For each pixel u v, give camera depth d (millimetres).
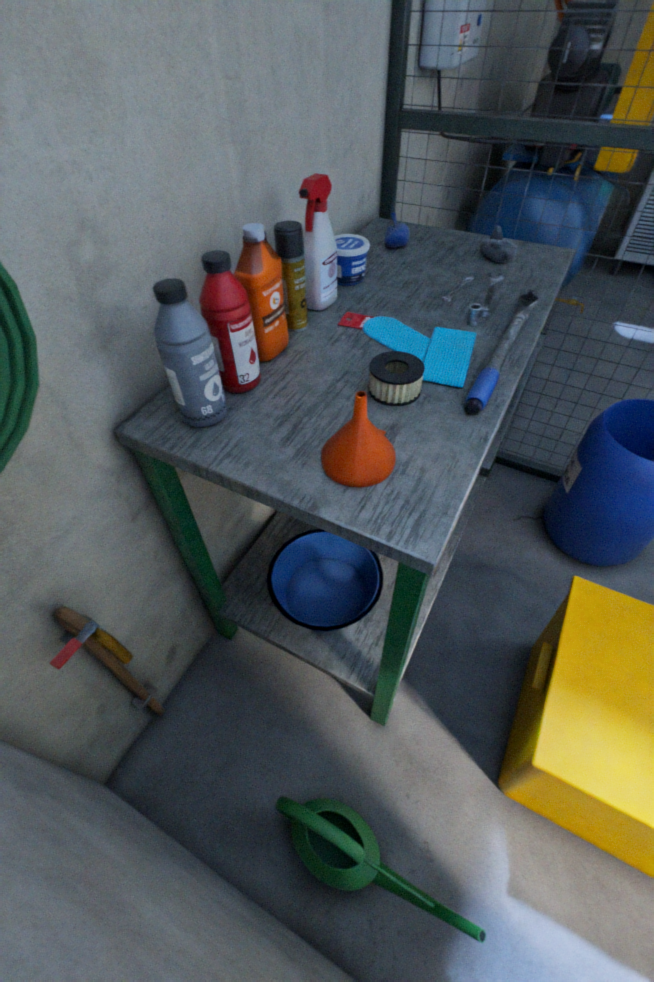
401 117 1281
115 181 668
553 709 960
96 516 863
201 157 789
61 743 1003
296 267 909
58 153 589
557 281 1137
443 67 1336
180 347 688
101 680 1051
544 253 1246
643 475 1269
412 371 816
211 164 813
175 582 1182
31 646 833
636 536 1435
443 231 1366
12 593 758
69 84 572
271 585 1254
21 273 599
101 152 636
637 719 944
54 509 774
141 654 1159
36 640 839
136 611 1077
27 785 657
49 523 775
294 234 864
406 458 746
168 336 678
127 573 1000
